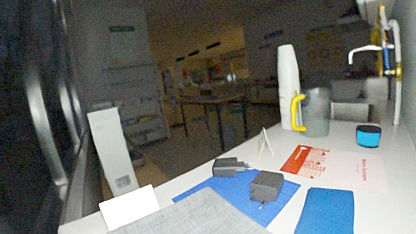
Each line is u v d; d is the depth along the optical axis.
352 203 0.171
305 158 0.345
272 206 0.232
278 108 4.274
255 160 0.390
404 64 0.361
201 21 4.398
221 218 0.223
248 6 3.666
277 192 0.236
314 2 3.062
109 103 1.949
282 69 0.521
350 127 0.452
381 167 0.233
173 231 0.210
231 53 10.869
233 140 2.365
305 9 3.277
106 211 0.214
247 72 9.696
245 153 0.437
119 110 2.875
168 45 6.607
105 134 0.699
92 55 2.520
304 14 3.334
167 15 3.606
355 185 0.219
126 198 0.234
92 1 2.271
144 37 3.066
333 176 0.259
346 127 0.460
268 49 4.382
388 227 0.128
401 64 0.329
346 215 0.159
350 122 0.489
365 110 0.665
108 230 0.218
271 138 0.504
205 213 0.238
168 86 3.834
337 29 2.846
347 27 1.847
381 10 0.383
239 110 2.716
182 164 2.063
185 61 12.375
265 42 4.404
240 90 5.633
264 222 0.205
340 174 0.258
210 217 0.228
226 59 11.378
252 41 4.745
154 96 3.256
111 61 2.729
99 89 2.638
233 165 0.332
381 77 0.747
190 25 4.603
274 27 4.058
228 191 0.291
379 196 0.179
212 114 4.818
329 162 0.305
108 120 0.707
